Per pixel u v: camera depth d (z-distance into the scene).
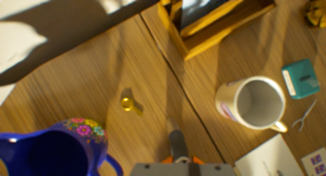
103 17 0.347
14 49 0.295
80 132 0.238
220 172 0.169
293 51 0.363
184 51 0.305
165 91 0.343
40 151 0.264
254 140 0.355
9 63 0.324
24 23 0.253
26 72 0.388
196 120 0.346
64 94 0.329
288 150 0.353
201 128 0.347
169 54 0.344
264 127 0.257
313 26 0.367
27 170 0.227
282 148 0.352
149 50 0.341
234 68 0.353
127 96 0.337
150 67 0.341
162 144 0.341
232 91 0.271
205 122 0.348
